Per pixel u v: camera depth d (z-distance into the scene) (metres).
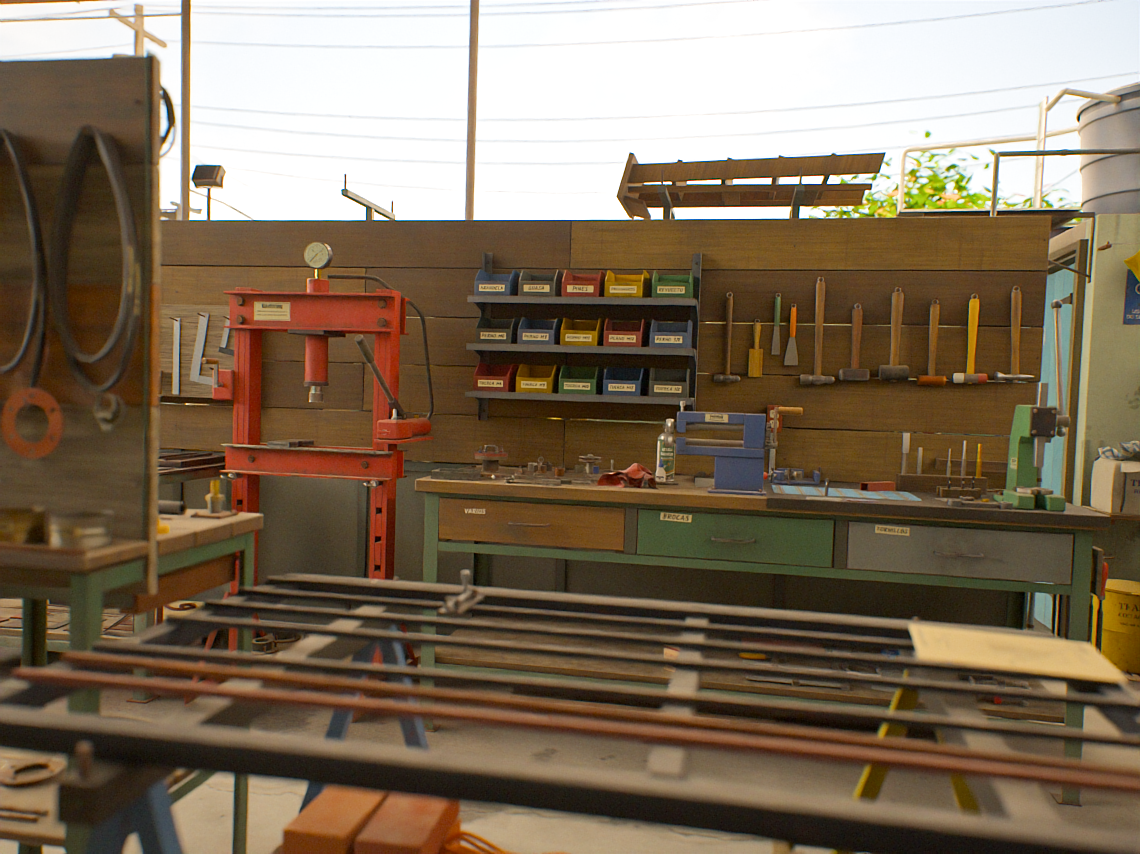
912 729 3.249
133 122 1.569
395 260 3.704
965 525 2.713
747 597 3.511
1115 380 4.120
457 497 3.017
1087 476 4.157
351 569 3.825
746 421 2.894
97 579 1.484
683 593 3.558
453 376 3.676
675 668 1.310
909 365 3.337
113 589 1.612
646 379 3.493
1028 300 3.252
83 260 1.598
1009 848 0.840
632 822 0.907
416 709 1.078
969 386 3.301
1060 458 4.331
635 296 3.303
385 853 1.469
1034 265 3.244
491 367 3.627
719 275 3.456
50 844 1.499
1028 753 3.070
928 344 3.322
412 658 3.661
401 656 1.800
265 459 3.423
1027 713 2.711
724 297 3.456
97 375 1.602
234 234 3.837
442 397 3.688
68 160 1.554
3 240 1.627
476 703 1.125
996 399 3.285
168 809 1.073
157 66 1.567
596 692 1.175
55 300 1.572
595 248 3.544
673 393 3.292
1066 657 1.397
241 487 3.458
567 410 3.590
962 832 0.848
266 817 2.432
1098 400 4.136
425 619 1.493
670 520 2.879
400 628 3.793
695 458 3.500
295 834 1.498
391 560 3.416
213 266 3.910
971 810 1.581
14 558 1.464
